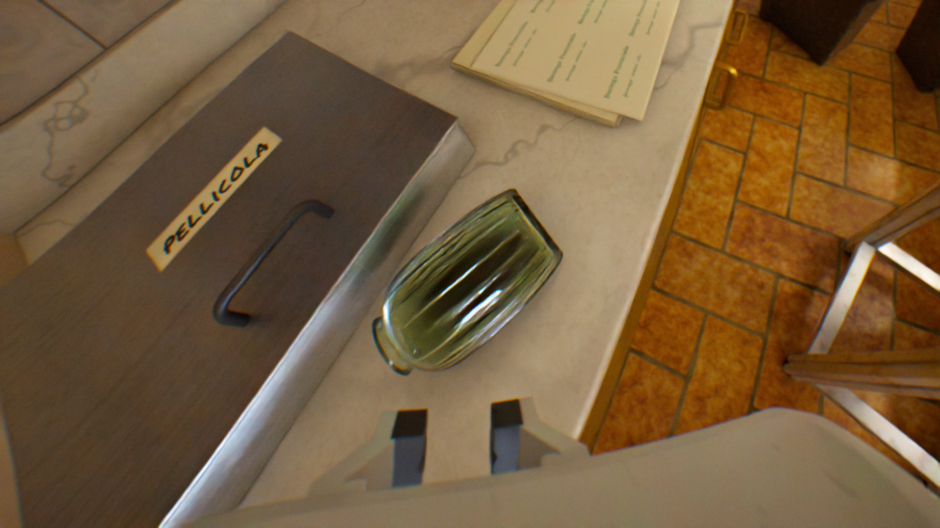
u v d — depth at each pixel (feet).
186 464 0.522
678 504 0.224
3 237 0.984
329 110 1.047
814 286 3.098
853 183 3.677
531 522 0.209
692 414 2.558
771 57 4.840
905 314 2.854
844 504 0.212
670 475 0.251
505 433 0.336
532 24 1.437
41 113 0.978
